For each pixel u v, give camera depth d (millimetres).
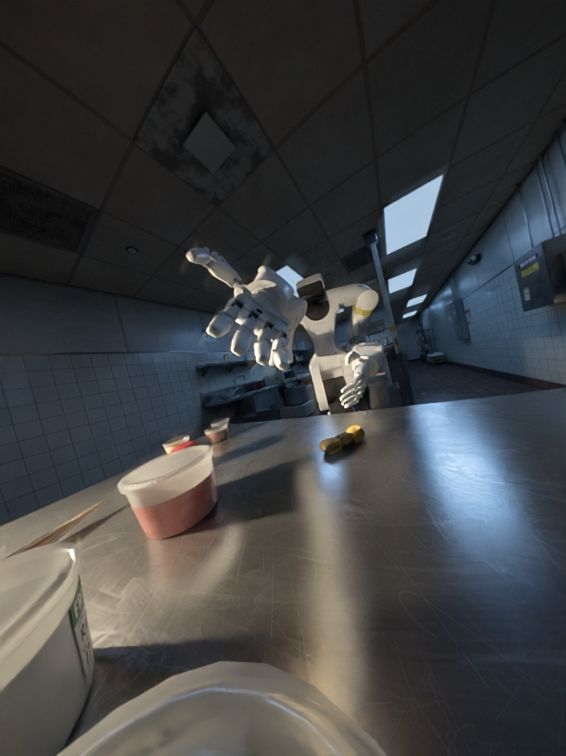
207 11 671
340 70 921
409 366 9253
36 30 602
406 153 1439
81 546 238
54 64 690
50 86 741
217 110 980
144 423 2313
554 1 763
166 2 628
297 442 438
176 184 1288
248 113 1013
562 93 1177
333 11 732
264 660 101
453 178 1772
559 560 109
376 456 294
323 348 872
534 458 200
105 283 2070
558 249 1667
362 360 533
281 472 317
